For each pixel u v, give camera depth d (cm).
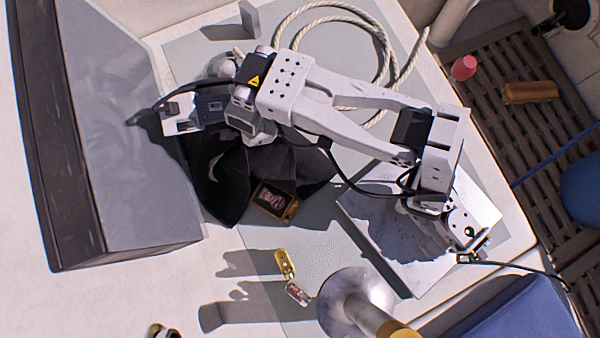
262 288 47.6
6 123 24.8
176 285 39.3
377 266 48.9
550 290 44.1
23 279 21.4
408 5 88.1
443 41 100.9
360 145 27.6
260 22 57.6
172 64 55.1
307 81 28.8
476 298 48.3
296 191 47.7
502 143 94.1
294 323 46.5
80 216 23.9
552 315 43.1
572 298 83.7
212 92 48.8
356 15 58.8
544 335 42.3
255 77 28.8
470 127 54.8
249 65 29.2
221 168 51.0
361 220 48.6
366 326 33.4
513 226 51.1
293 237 49.4
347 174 51.9
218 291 47.2
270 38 57.0
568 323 42.8
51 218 24.3
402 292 48.1
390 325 28.3
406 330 26.5
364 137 27.4
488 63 99.5
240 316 46.6
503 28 102.9
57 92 25.9
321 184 50.1
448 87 56.3
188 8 55.6
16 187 23.7
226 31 57.0
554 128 95.8
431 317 47.5
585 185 80.1
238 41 56.6
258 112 32.0
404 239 48.2
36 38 27.1
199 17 57.6
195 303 41.6
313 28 57.8
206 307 43.7
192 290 42.2
